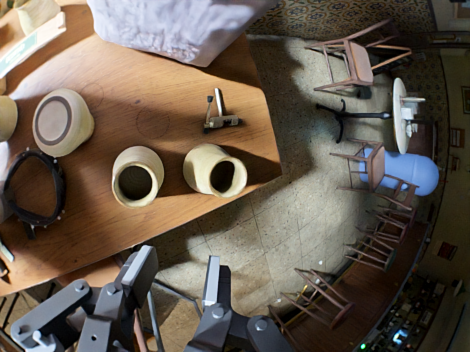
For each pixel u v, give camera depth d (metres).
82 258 0.272
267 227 1.466
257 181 0.433
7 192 0.154
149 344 1.142
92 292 0.060
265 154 0.430
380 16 0.712
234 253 1.365
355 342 1.207
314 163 1.593
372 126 2.100
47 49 0.163
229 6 0.131
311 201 1.664
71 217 0.257
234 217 1.306
